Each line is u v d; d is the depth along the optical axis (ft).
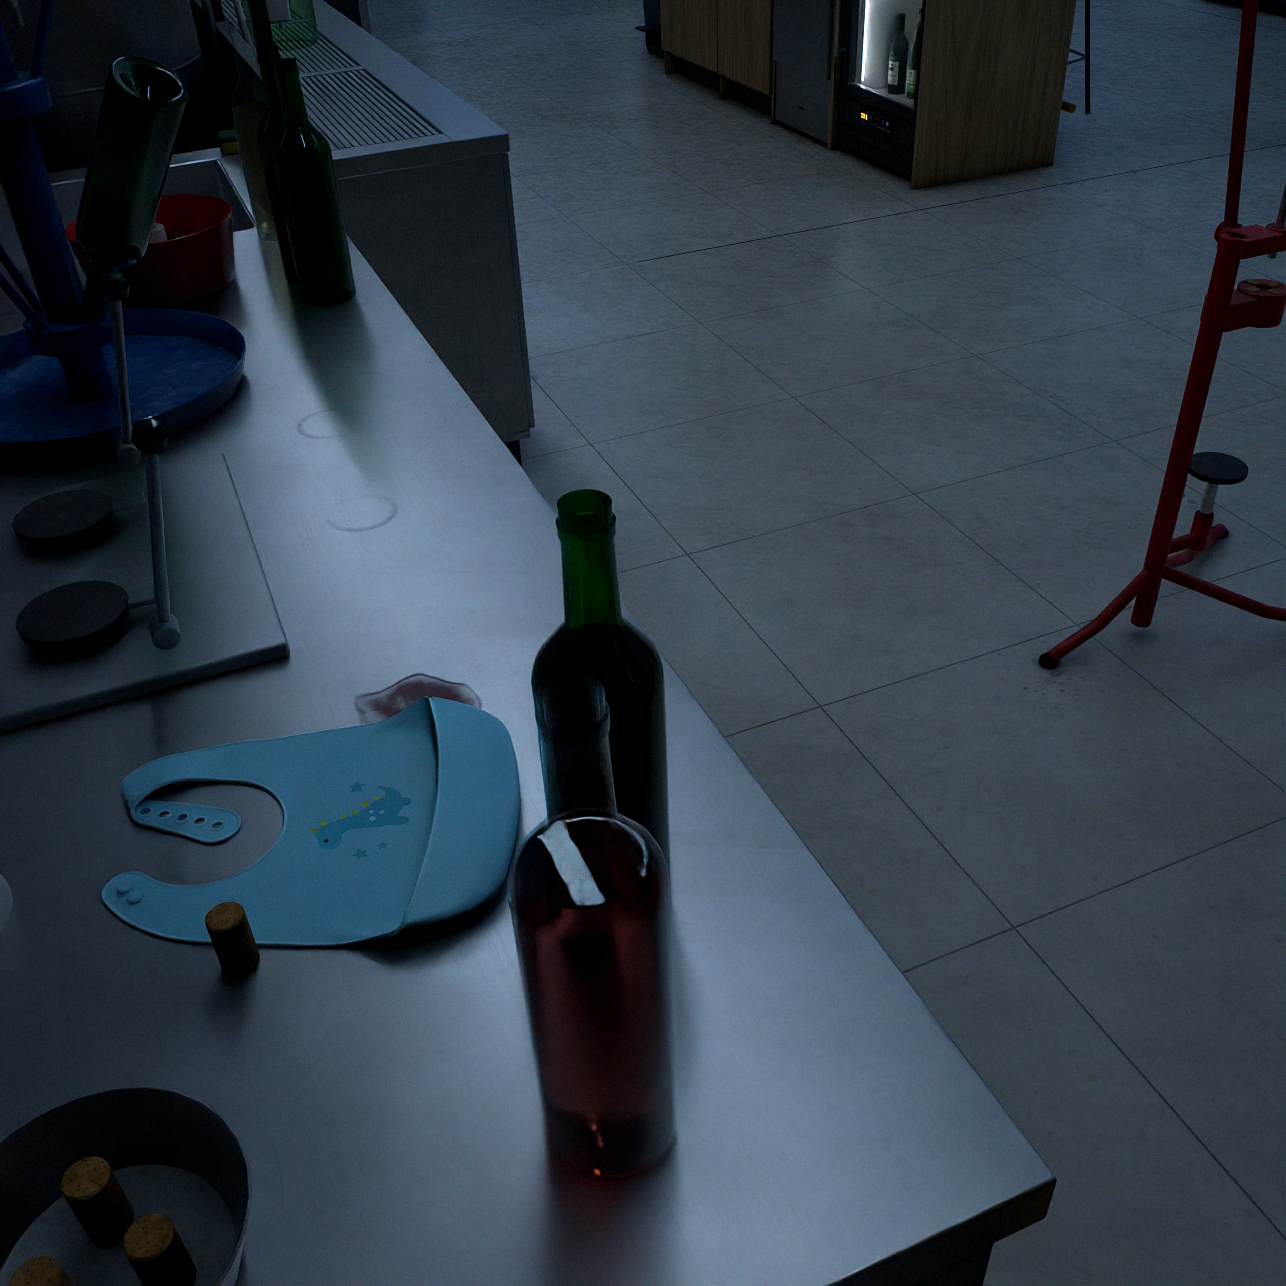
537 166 17.514
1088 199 15.484
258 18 7.821
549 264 14.302
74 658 3.357
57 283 4.487
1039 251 14.064
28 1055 2.399
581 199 16.214
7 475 4.331
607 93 20.832
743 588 8.856
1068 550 9.092
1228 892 6.441
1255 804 6.944
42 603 3.460
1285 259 13.620
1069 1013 5.887
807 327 12.554
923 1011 2.406
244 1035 2.420
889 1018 2.396
